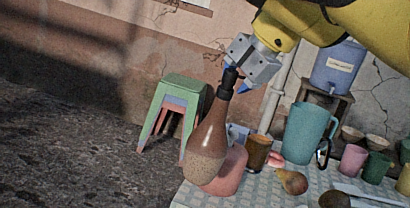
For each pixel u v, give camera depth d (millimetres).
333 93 2270
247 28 2570
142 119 2906
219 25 2603
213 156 743
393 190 1277
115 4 2712
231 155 927
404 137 2552
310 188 1127
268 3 518
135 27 2723
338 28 531
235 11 2557
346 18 369
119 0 2698
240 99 2707
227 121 2771
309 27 537
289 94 2631
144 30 2715
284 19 539
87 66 2881
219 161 758
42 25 2866
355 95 2544
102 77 2880
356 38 383
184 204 879
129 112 2912
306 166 1269
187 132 2429
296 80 2596
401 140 2359
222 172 926
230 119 2762
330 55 2221
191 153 752
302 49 2534
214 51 2653
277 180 1118
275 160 1193
